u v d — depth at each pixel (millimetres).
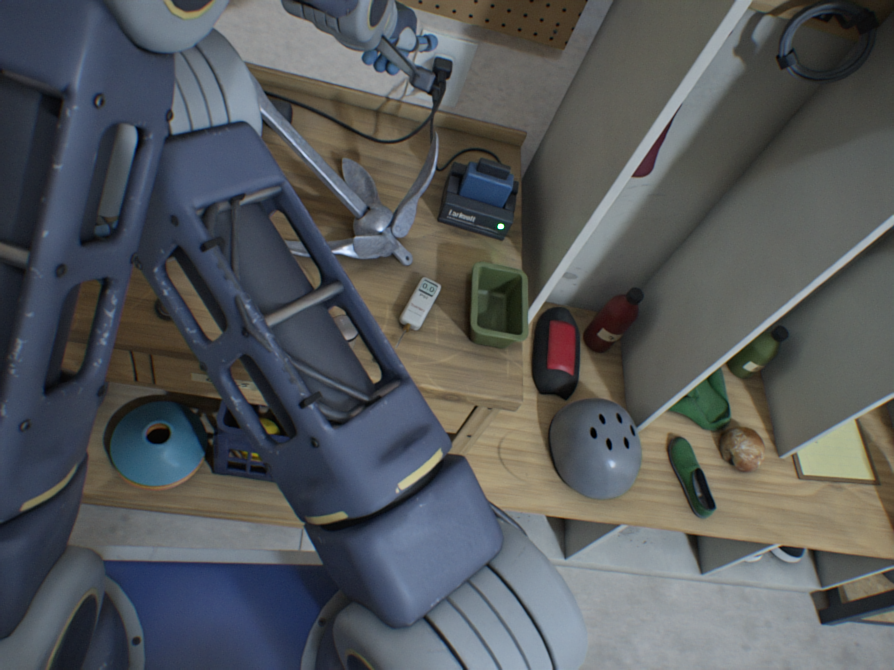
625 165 920
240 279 398
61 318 320
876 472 1745
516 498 1451
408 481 391
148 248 403
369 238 925
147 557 592
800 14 1017
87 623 393
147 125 315
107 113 284
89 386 343
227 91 410
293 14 595
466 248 1157
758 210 1283
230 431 1404
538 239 1218
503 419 1535
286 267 412
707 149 1306
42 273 283
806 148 1185
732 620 1937
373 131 1230
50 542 345
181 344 939
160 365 1025
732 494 1601
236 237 390
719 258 1378
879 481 1733
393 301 1066
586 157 1063
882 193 1006
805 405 1634
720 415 1688
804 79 1076
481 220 1150
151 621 535
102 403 1603
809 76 1073
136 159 326
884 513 1693
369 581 384
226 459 1520
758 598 1992
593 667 1771
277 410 410
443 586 399
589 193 1024
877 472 1751
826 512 1648
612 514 1493
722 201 1404
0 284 295
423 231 1150
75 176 280
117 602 534
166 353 950
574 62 1173
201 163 388
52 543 351
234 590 561
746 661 1889
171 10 288
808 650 1955
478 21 1091
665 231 1499
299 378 381
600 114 1039
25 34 263
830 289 1623
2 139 281
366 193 1133
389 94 1239
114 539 1617
